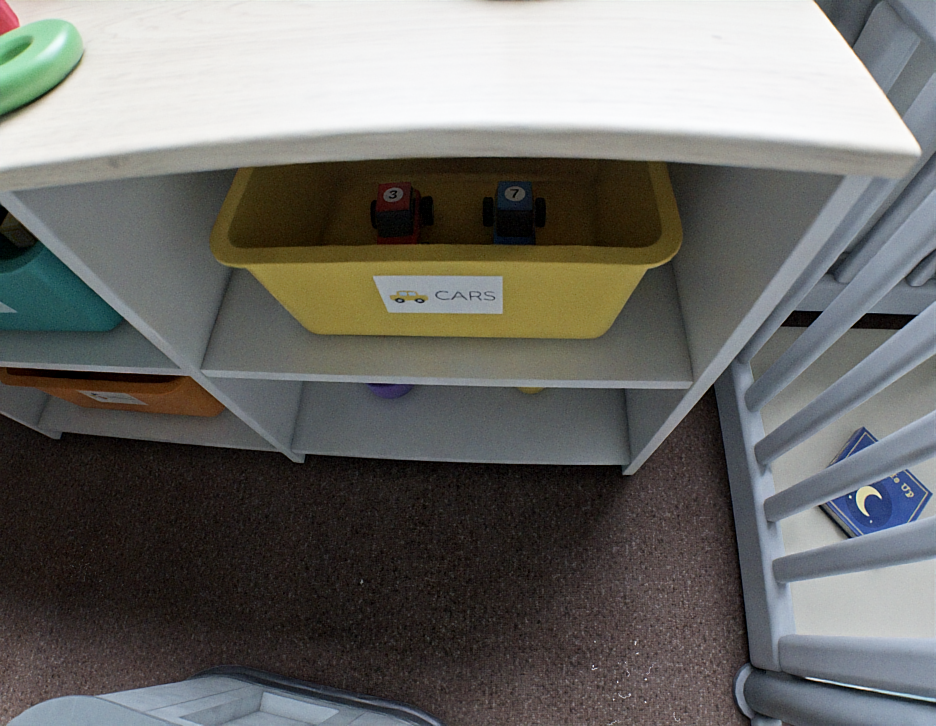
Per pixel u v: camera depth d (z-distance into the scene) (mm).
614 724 562
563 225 539
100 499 734
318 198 529
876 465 389
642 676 588
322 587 665
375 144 219
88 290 450
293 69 243
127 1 322
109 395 658
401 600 654
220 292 516
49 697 584
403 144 219
